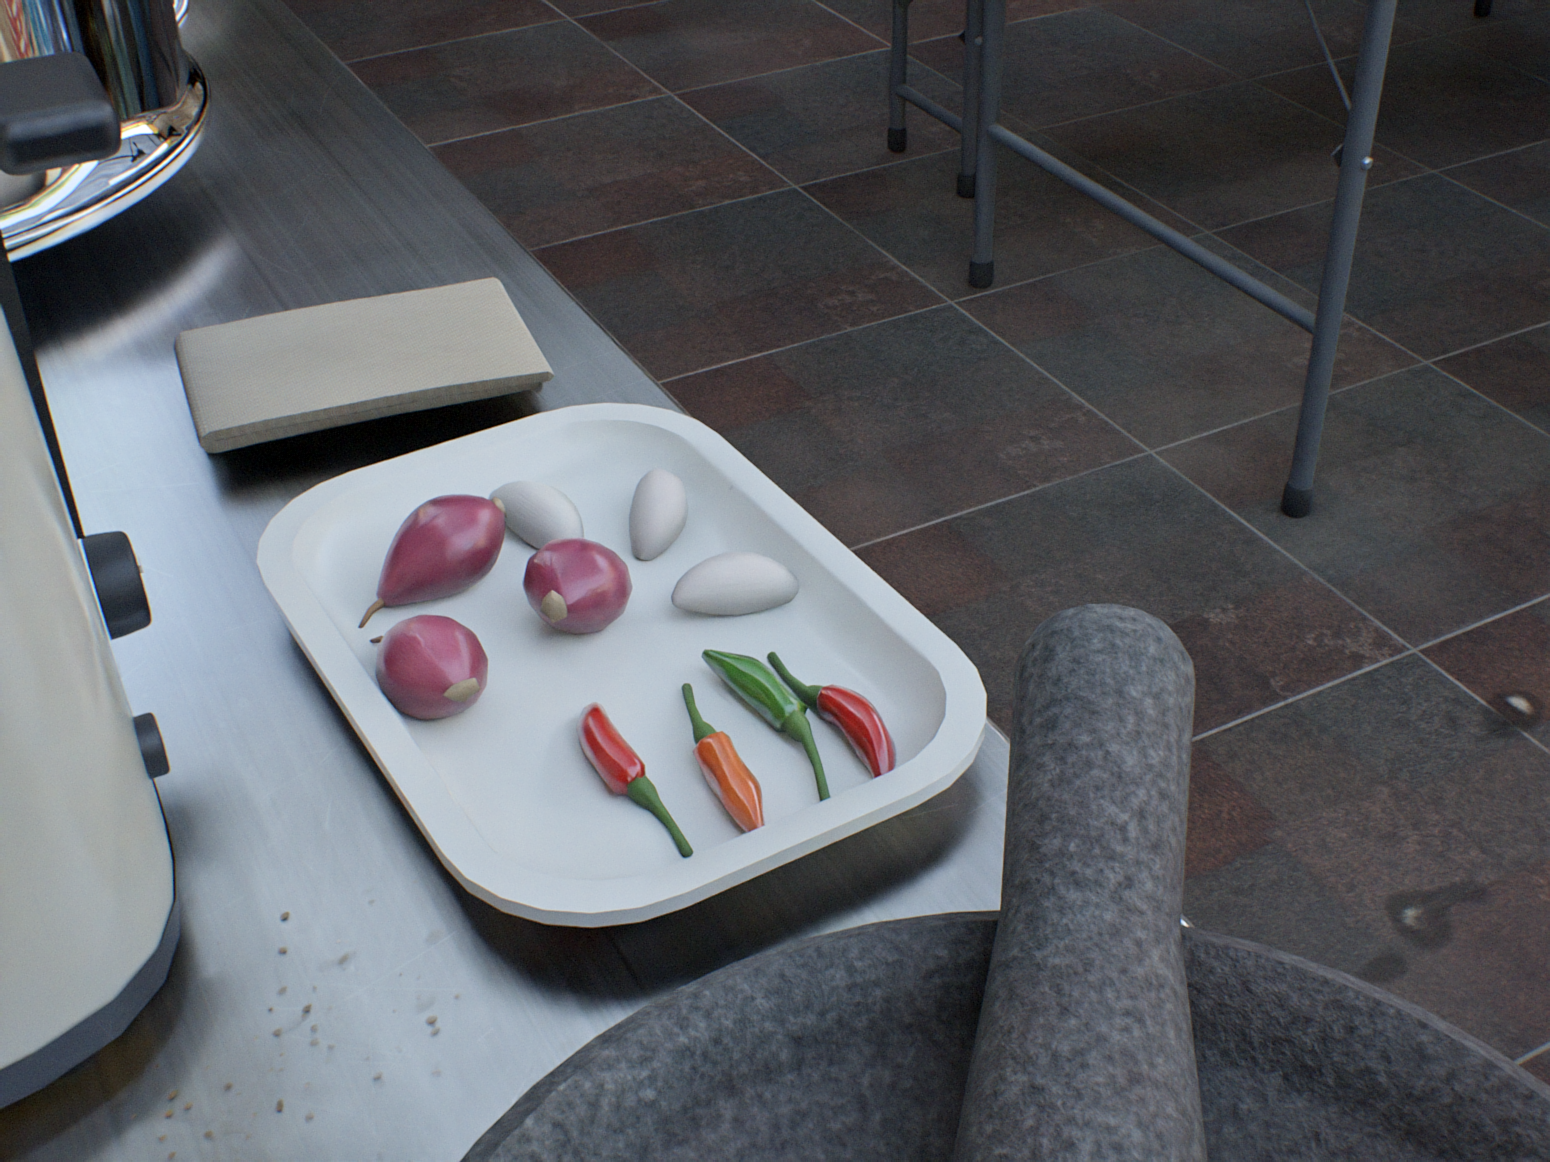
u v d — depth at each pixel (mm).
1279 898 1486
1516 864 1510
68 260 639
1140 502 1948
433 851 401
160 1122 344
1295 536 1893
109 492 519
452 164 2688
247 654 458
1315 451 1876
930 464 2015
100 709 333
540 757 419
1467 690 1690
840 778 412
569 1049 357
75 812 327
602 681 441
